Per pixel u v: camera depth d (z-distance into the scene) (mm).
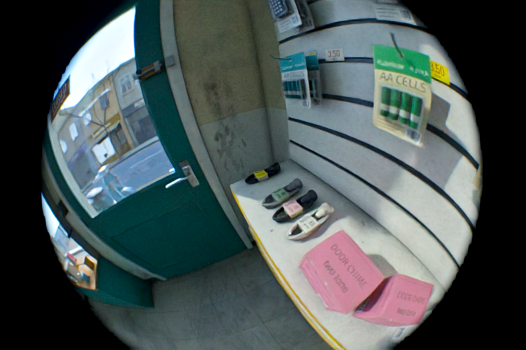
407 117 84
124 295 336
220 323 568
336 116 267
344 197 343
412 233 143
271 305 709
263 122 630
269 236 294
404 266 125
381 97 106
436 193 88
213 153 587
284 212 345
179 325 464
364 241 224
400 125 105
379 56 77
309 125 373
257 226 322
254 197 407
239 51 401
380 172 213
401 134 109
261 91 543
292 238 266
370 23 66
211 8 221
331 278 124
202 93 436
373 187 246
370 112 186
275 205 361
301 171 474
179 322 494
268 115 607
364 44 112
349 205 317
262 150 710
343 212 305
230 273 984
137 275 667
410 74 54
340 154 305
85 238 262
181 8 163
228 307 707
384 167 200
